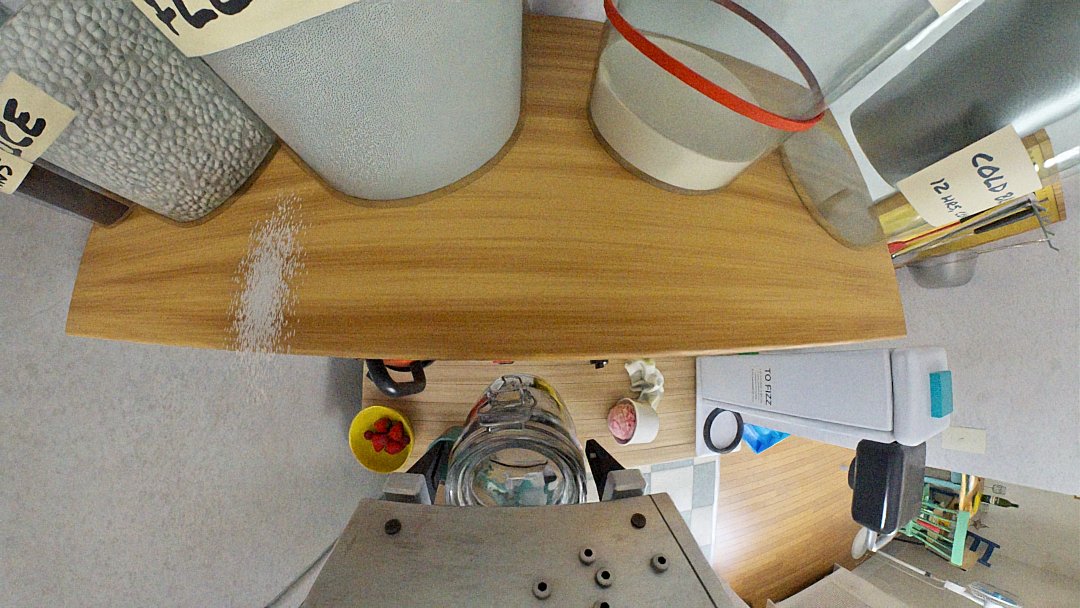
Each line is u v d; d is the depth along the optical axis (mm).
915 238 299
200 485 189
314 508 379
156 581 102
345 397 531
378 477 632
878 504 170
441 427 506
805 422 282
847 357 235
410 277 96
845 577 1132
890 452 174
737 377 429
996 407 240
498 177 106
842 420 230
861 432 204
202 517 179
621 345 98
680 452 534
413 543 73
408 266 96
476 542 77
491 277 98
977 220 165
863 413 206
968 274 280
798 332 106
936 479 976
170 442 165
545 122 114
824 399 259
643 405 495
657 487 1361
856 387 219
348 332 90
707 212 113
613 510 92
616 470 119
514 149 110
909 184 66
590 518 89
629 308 101
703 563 67
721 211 114
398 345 91
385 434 460
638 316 100
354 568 61
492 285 98
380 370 325
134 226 85
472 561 70
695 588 59
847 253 121
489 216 103
